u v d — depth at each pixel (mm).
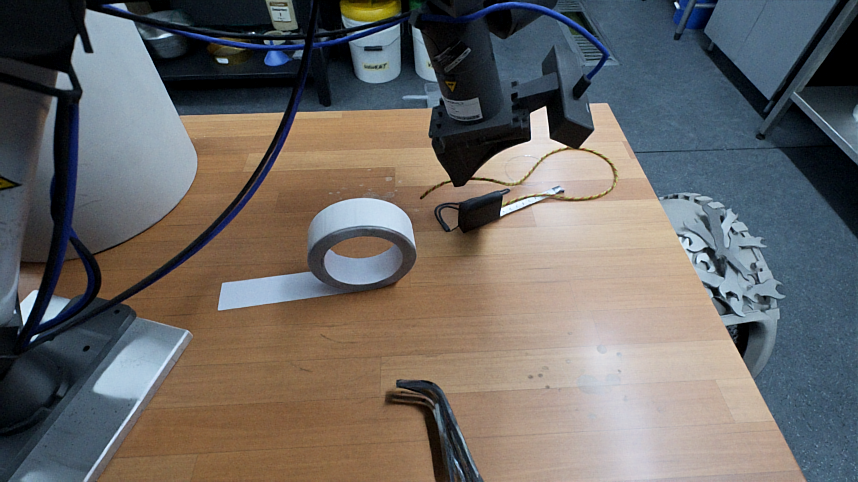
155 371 407
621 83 2388
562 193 578
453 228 538
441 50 365
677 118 2184
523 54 2587
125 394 393
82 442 367
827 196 1835
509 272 497
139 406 390
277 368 424
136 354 417
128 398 391
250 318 458
